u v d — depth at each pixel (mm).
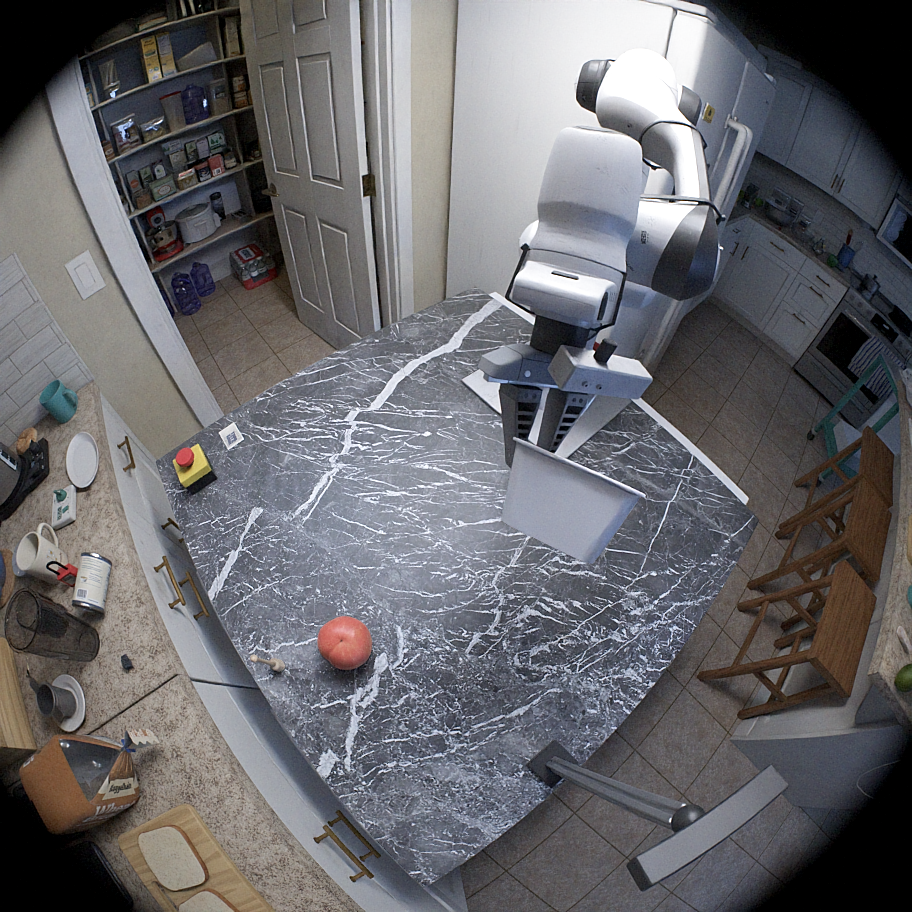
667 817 191
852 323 1713
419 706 553
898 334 1412
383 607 639
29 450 678
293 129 1170
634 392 306
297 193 1456
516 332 1015
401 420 847
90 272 675
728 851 828
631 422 866
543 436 397
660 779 1072
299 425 835
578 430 836
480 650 604
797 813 842
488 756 509
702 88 492
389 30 676
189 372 1099
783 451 1932
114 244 673
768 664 948
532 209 1034
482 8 622
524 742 521
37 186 430
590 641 610
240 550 679
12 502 609
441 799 469
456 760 506
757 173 2046
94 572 527
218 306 2492
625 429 854
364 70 1439
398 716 543
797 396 2222
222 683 663
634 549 700
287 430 827
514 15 593
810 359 2150
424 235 1383
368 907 368
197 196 2101
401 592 654
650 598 648
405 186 1146
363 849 565
